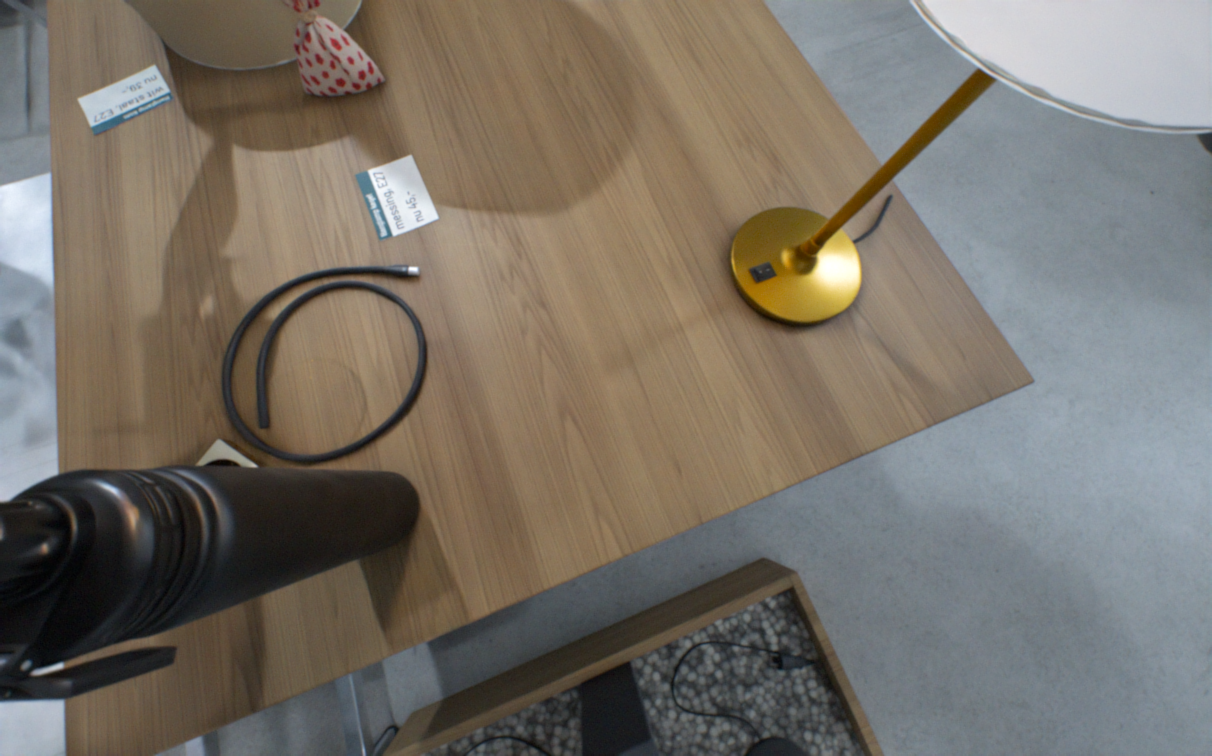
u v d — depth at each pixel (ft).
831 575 3.293
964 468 3.532
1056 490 3.482
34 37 4.925
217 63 1.639
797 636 2.813
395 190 1.500
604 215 1.475
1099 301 3.985
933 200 4.309
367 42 1.709
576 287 1.394
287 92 1.632
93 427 1.257
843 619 3.205
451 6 1.771
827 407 1.280
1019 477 3.512
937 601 3.241
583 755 1.974
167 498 0.490
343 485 0.852
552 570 1.148
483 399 1.284
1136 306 3.972
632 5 1.777
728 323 1.359
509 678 2.948
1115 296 4.001
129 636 0.483
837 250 1.375
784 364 1.319
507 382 1.300
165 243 1.438
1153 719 3.020
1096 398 3.710
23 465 1.692
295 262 1.418
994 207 4.288
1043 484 3.496
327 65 1.491
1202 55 0.414
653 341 1.340
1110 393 3.724
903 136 4.547
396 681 3.084
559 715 2.683
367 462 1.229
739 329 1.353
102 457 1.232
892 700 3.054
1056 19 0.447
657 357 1.325
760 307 1.331
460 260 1.422
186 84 1.642
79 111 1.602
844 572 3.299
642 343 1.338
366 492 0.920
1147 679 3.092
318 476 0.805
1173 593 3.259
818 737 2.651
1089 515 3.426
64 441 1.245
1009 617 3.210
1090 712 3.033
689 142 1.569
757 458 1.236
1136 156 4.487
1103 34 0.434
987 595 3.254
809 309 1.318
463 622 1.112
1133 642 3.162
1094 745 2.976
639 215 1.475
